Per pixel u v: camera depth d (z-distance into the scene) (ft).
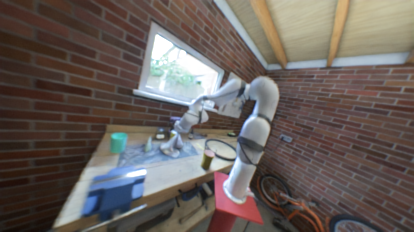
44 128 1.786
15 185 1.762
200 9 2.806
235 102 4.849
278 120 5.336
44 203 2.063
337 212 3.481
